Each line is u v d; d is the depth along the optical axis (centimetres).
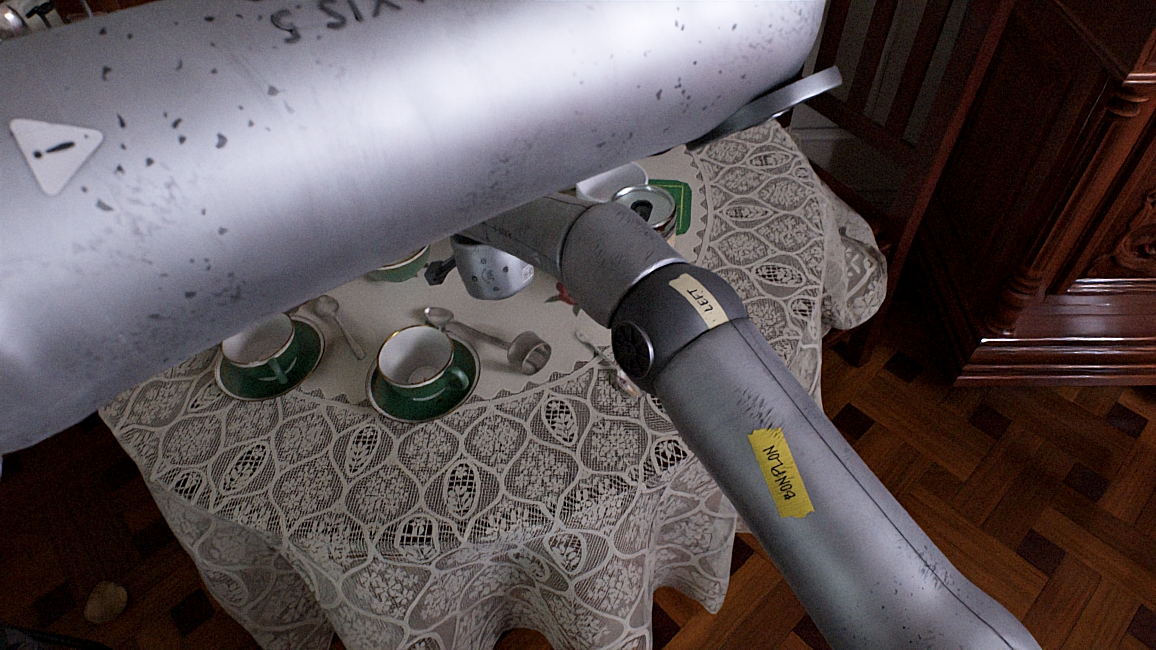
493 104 13.0
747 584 142.9
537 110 13.6
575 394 85.9
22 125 9.7
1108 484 152.0
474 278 68.8
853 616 37.6
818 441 41.3
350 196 12.3
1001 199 145.4
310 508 77.0
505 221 58.7
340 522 75.7
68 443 176.2
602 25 13.7
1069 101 121.4
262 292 12.5
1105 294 149.3
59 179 9.8
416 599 81.8
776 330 90.1
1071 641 131.1
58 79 10.0
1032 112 132.3
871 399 170.8
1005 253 144.3
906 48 161.6
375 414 85.6
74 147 9.9
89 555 155.2
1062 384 160.1
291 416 86.1
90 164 10.0
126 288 10.7
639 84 14.6
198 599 147.3
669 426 82.0
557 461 79.8
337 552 75.1
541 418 83.8
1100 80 114.3
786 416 41.9
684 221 105.3
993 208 148.4
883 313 162.4
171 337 11.9
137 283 10.8
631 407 84.1
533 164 14.4
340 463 81.3
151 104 10.4
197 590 148.6
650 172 114.3
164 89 10.5
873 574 37.5
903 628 36.2
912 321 186.4
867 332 166.6
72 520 161.4
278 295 12.9
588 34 13.6
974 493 152.8
